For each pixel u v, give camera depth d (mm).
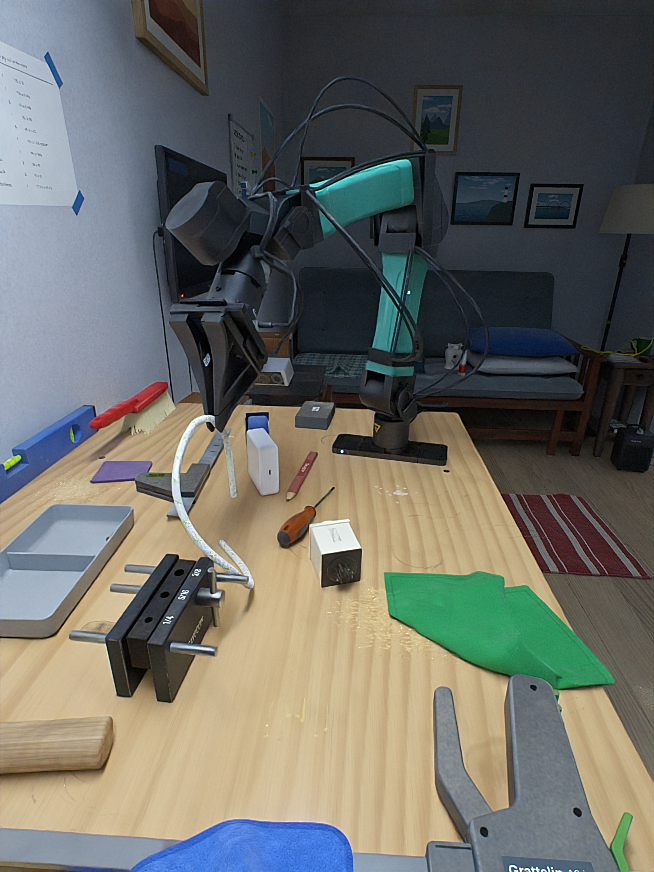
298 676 418
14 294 745
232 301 495
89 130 930
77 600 490
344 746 362
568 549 2014
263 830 296
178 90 1361
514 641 414
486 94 3006
